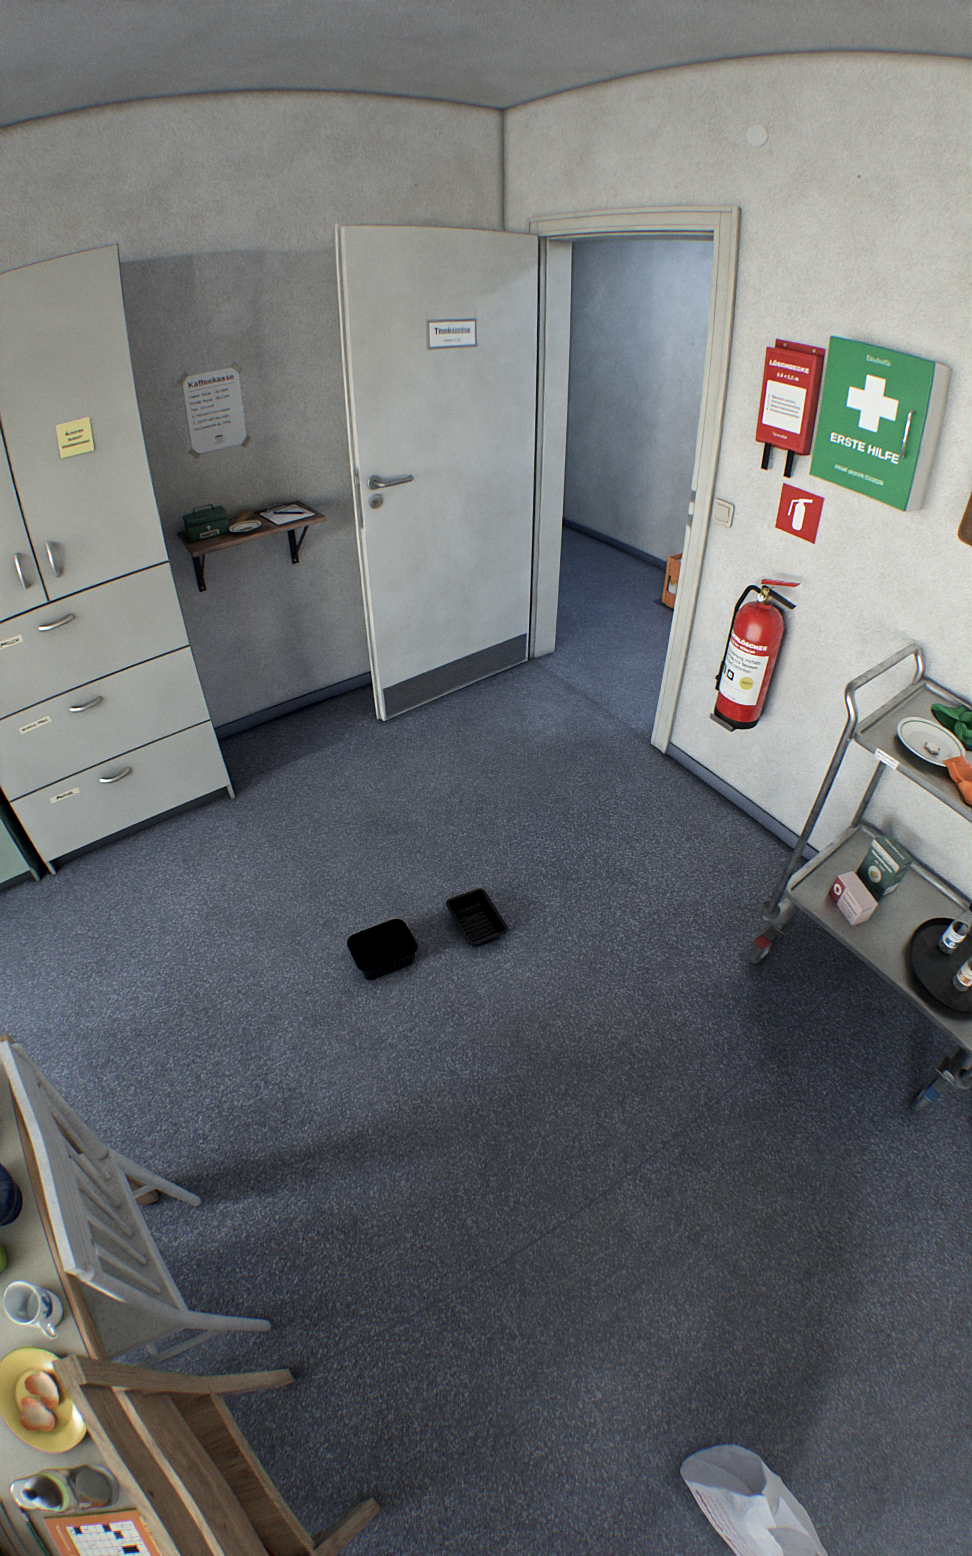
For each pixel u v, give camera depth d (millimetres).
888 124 815
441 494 2388
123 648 1874
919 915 1601
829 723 1920
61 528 1553
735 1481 617
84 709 1867
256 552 2410
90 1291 787
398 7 824
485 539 2645
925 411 1138
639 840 2285
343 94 1422
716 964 1873
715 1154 1420
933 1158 1303
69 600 1683
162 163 1315
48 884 2110
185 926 1996
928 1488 580
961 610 1387
